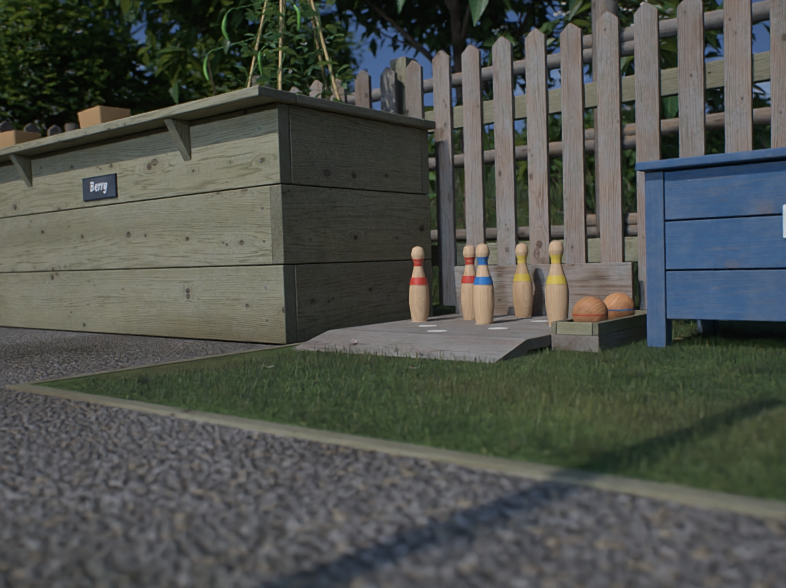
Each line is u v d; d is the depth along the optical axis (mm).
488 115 2622
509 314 2507
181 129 2338
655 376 1367
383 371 1581
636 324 1956
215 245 2317
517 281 2355
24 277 3065
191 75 6708
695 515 678
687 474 789
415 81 2781
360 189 2403
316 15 2515
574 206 2425
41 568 605
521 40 6055
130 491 805
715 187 1741
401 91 2891
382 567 586
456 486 786
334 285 2301
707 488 741
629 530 647
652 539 625
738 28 2099
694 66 2176
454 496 754
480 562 589
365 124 2408
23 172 2959
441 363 1673
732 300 1732
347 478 828
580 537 635
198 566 599
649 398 1202
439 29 5954
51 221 2910
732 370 1433
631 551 602
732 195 1720
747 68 2091
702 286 1771
